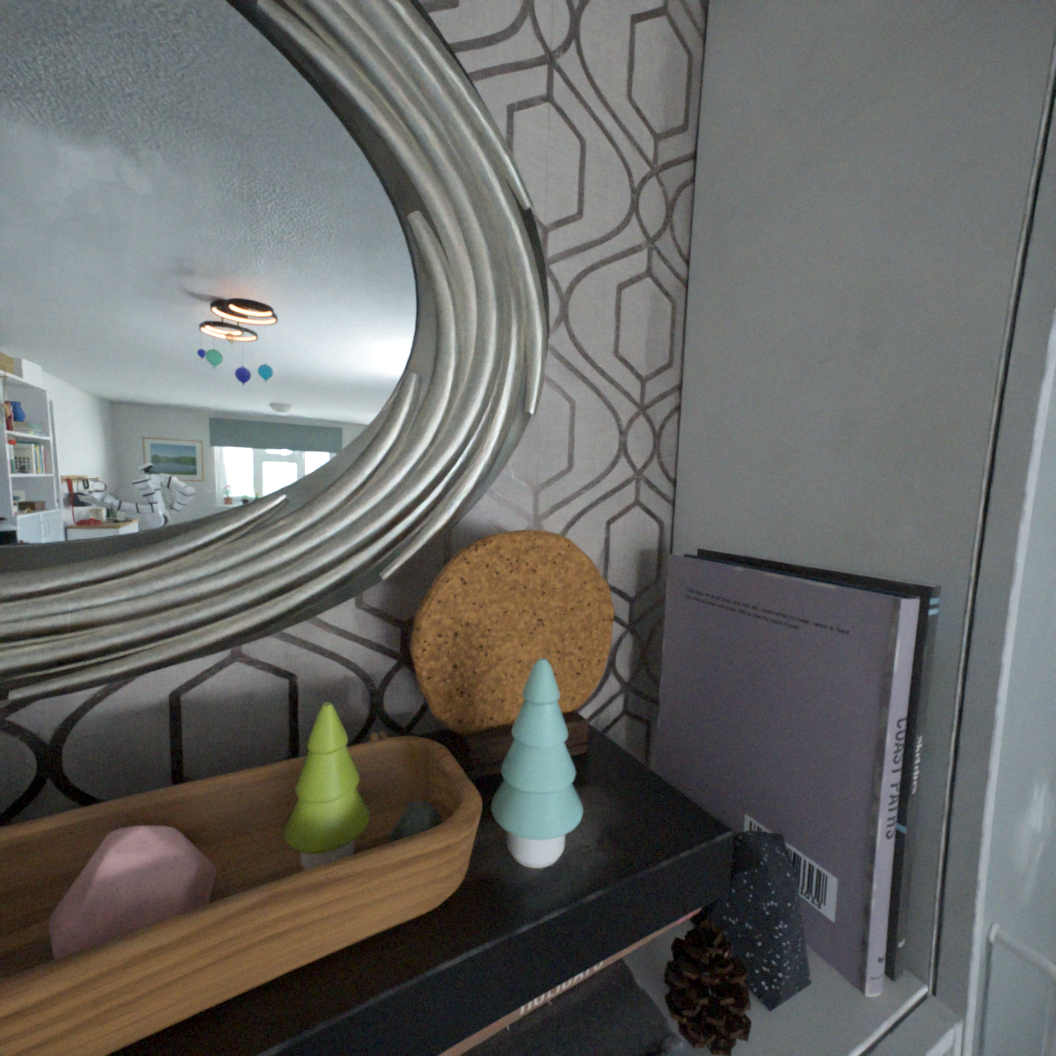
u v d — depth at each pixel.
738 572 0.443
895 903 0.366
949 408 0.350
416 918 0.239
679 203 0.545
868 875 0.354
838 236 0.415
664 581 0.593
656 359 0.552
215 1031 0.191
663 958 0.377
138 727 0.358
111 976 0.175
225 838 0.266
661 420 0.565
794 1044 0.326
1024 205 0.319
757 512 0.486
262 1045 0.187
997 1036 0.393
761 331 0.478
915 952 0.378
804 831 0.393
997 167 0.330
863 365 0.399
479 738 0.355
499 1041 0.250
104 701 0.348
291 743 0.409
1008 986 0.395
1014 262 0.322
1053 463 0.338
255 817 0.275
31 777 0.334
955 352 0.347
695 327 0.551
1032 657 0.358
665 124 0.525
